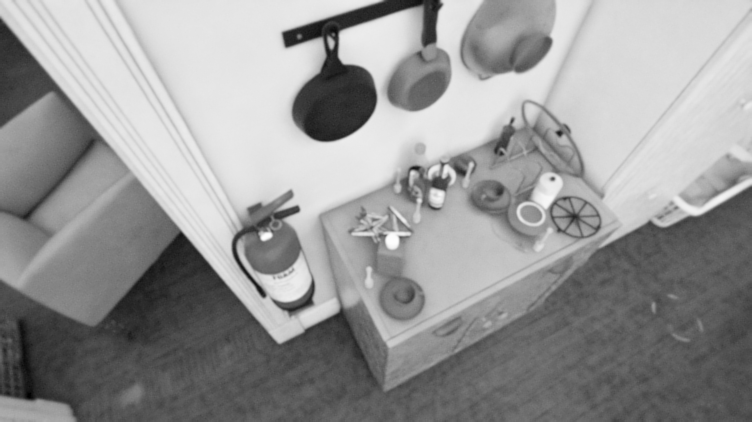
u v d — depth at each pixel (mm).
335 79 793
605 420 1731
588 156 1268
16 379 1821
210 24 648
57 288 1432
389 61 886
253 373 1851
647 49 971
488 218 1220
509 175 1302
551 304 1998
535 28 879
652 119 1029
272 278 1067
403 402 1779
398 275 1103
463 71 1029
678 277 2062
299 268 1108
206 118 783
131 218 1598
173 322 1979
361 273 1133
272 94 811
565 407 1759
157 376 1846
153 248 1778
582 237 1161
